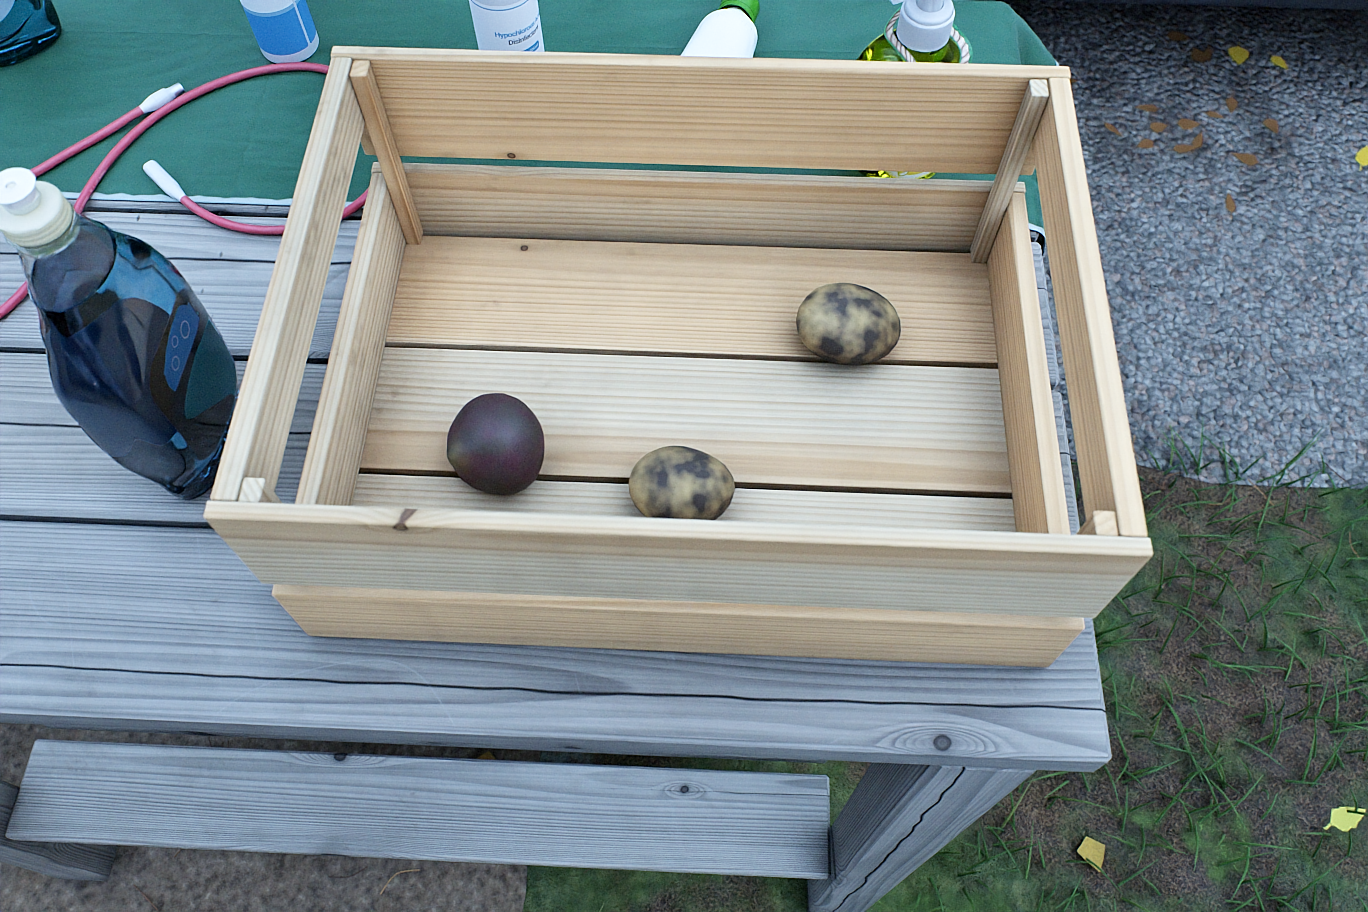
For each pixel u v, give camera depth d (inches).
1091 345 21.13
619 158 27.39
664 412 27.36
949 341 28.32
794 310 28.81
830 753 24.14
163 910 50.82
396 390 27.72
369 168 31.68
